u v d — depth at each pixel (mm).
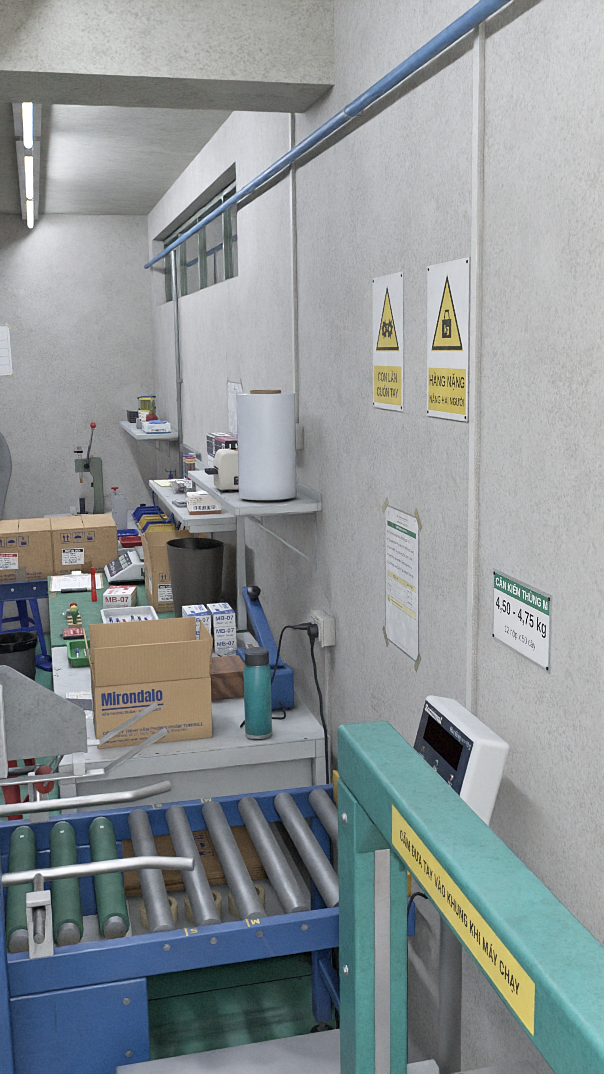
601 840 1488
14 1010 1964
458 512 1934
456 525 1947
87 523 5091
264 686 2771
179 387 5481
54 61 2387
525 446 1652
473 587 1861
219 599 3991
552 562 1586
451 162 1875
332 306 2668
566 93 1468
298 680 3268
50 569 4967
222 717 2970
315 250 2796
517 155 1624
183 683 2774
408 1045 2397
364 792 1247
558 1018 783
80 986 1995
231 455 3083
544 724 1642
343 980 1391
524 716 1710
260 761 2774
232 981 3063
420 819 1078
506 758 1644
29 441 6674
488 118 1717
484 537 1826
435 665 2094
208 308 4539
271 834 2441
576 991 787
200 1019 2891
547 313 1558
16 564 4925
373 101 2192
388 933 1331
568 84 1461
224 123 3947
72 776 2142
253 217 3536
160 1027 2860
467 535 1899
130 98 2649
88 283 6606
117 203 6069
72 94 2599
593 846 1512
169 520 5945
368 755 1248
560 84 1483
